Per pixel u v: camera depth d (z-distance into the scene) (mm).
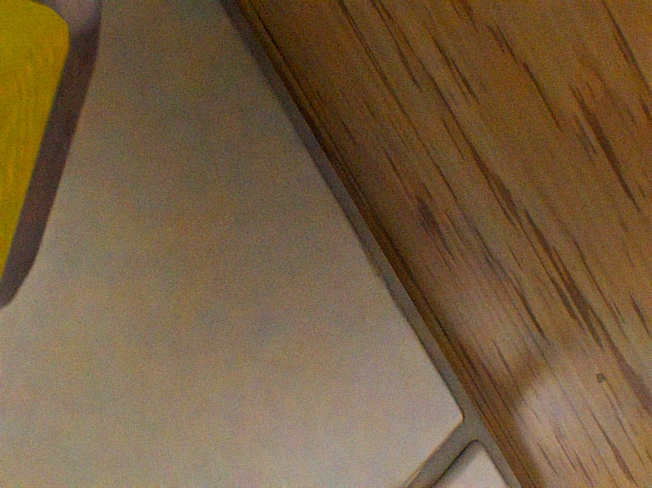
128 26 252
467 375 286
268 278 264
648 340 253
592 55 227
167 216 254
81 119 246
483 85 243
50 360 241
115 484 246
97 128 248
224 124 261
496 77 240
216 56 261
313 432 268
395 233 275
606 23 222
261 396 262
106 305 247
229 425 258
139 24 253
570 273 255
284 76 269
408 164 263
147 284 251
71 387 243
